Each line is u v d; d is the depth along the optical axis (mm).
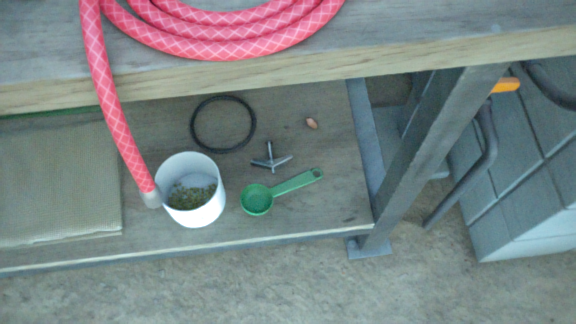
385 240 984
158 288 951
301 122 875
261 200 810
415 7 316
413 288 950
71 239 785
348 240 985
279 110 885
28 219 791
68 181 817
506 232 836
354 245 974
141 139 861
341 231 812
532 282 954
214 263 971
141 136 864
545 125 682
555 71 646
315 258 975
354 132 866
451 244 986
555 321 924
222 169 837
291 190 821
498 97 805
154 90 319
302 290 949
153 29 296
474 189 937
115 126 301
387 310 933
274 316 929
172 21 297
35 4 318
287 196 816
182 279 958
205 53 290
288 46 298
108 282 956
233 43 290
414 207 1018
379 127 1063
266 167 828
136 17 314
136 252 778
